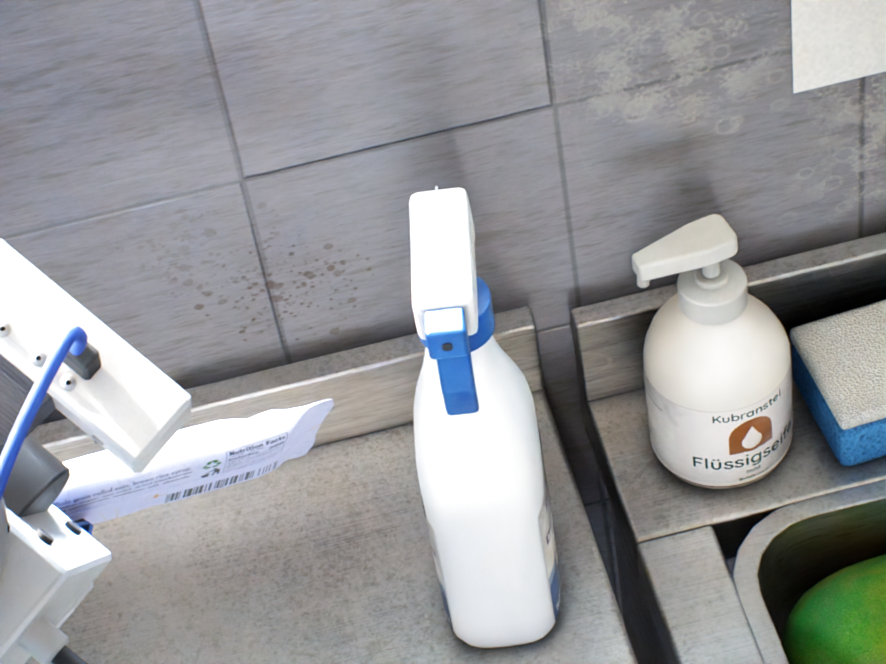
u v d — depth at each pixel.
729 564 1.416
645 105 1.137
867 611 1.146
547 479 1.181
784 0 1.109
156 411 0.664
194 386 1.208
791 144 1.177
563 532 1.157
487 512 1.036
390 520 1.175
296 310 1.185
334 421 1.203
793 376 1.222
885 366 1.178
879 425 1.168
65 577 0.686
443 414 1.017
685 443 1.165
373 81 1.090
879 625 1.144
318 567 1.161
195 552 1.177
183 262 1.145
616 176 1.167
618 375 1.228
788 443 1.189
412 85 1.097
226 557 1.172
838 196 1.211
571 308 1.227
